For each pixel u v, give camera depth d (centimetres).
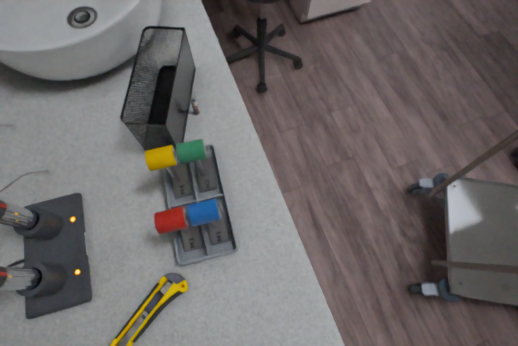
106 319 48.4
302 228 143.3
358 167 153.9
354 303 132.0
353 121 163.0
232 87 63.6
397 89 170.2
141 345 47.1
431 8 191.5
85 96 62.8
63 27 66.4
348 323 129.2
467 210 126.4
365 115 164.3
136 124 47.8
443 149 157.5
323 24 186.6
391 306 131.5
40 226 47.1
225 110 61.6
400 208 146.6
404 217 145.1
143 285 50.1
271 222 53.8
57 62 53.1
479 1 193.5
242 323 48.2
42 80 64.2
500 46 181.0
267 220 53.9
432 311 130.9
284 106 166.1
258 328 48.0
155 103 62.0
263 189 55.9
